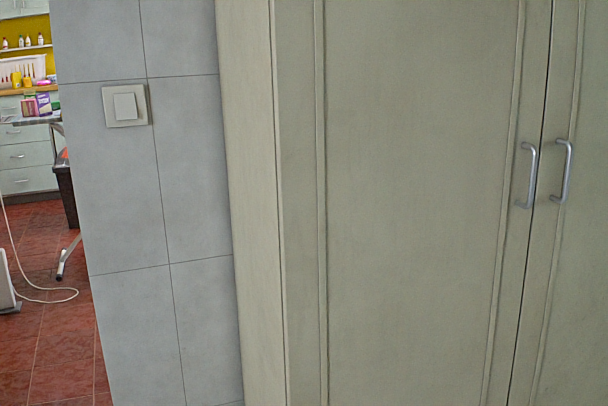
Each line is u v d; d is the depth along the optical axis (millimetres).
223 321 1281
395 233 855
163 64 1062
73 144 1054
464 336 970
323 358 882
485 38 799
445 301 931
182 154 1128
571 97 883
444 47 782
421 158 827
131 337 1219
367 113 775
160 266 1189
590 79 886
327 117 757
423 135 816
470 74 809
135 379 1254
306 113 746
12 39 4311
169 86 1078
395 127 796
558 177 926
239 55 900
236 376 1341
